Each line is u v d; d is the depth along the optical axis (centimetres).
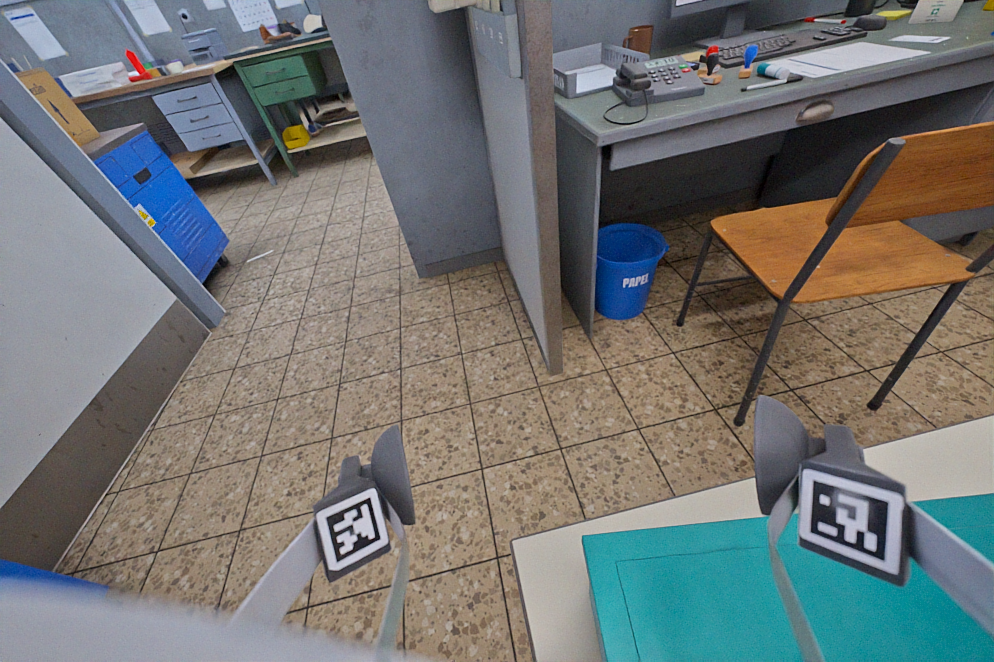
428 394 137.3
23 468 107.5
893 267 84.6
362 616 91.7
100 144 162.6
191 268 194.4
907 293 136.1
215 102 280.5
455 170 157.8
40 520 109.2
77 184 136.2
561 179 129.1
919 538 8.0
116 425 133.7
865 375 116.0
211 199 327.7
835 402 111.4
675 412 117.1
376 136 143.6
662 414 117.3
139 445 141.4
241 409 146.4
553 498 104.4
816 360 122.4
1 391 105.7
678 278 160.9
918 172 62.3
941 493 28.1
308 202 287.8
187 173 311.8
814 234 97.0
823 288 83.3
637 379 127.9
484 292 174.9
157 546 112.3
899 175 62.6
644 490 102.2
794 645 17.2
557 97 115.4
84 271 131.9
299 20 317.2
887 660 16.4
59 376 119.6
